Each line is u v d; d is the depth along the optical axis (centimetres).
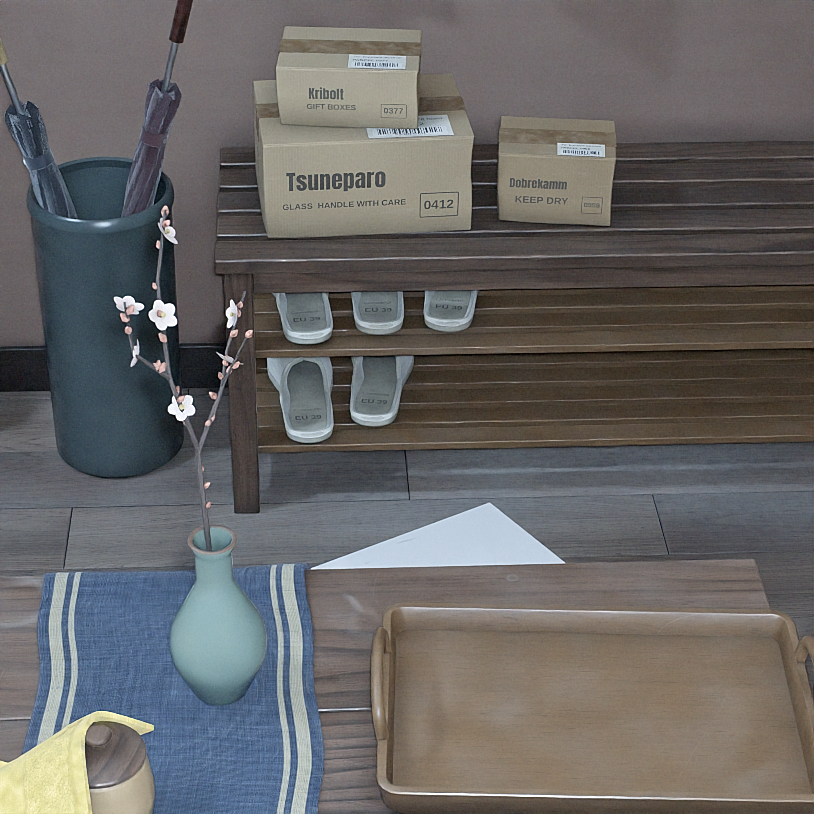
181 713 152.4
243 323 277.9
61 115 297.7
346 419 297.8
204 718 151.9
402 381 304.2
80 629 160.5
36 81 294.4
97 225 277.7
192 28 291.1
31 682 155.2
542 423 298.8
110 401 295.0
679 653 158.5
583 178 277.3
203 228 310.1
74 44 291.4
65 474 304.7
